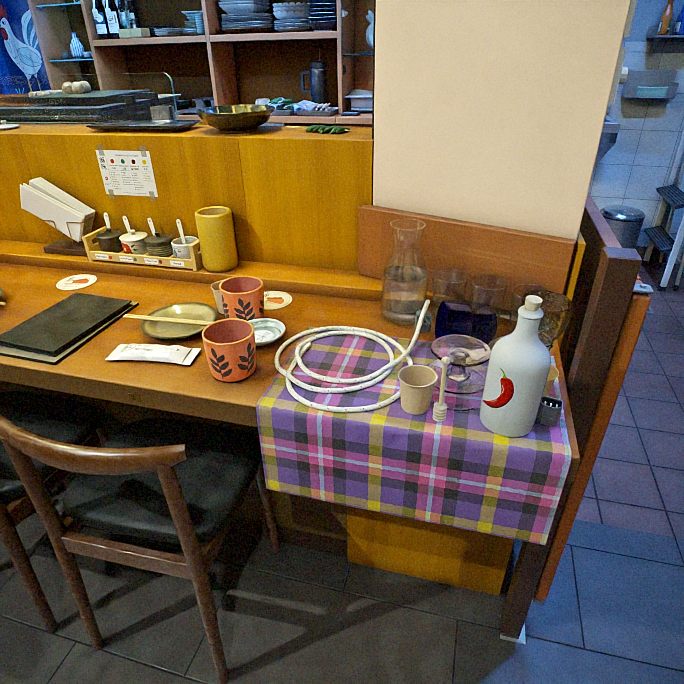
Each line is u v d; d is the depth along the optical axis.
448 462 0.743
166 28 2.966
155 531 0.959
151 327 1.000
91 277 1.255
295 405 0.790
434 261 1.044
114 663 1.152
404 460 0.765
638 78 2.719
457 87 0.888
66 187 1.291
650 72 2.690
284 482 0.867
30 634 1.211
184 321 0.993
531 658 1.147
